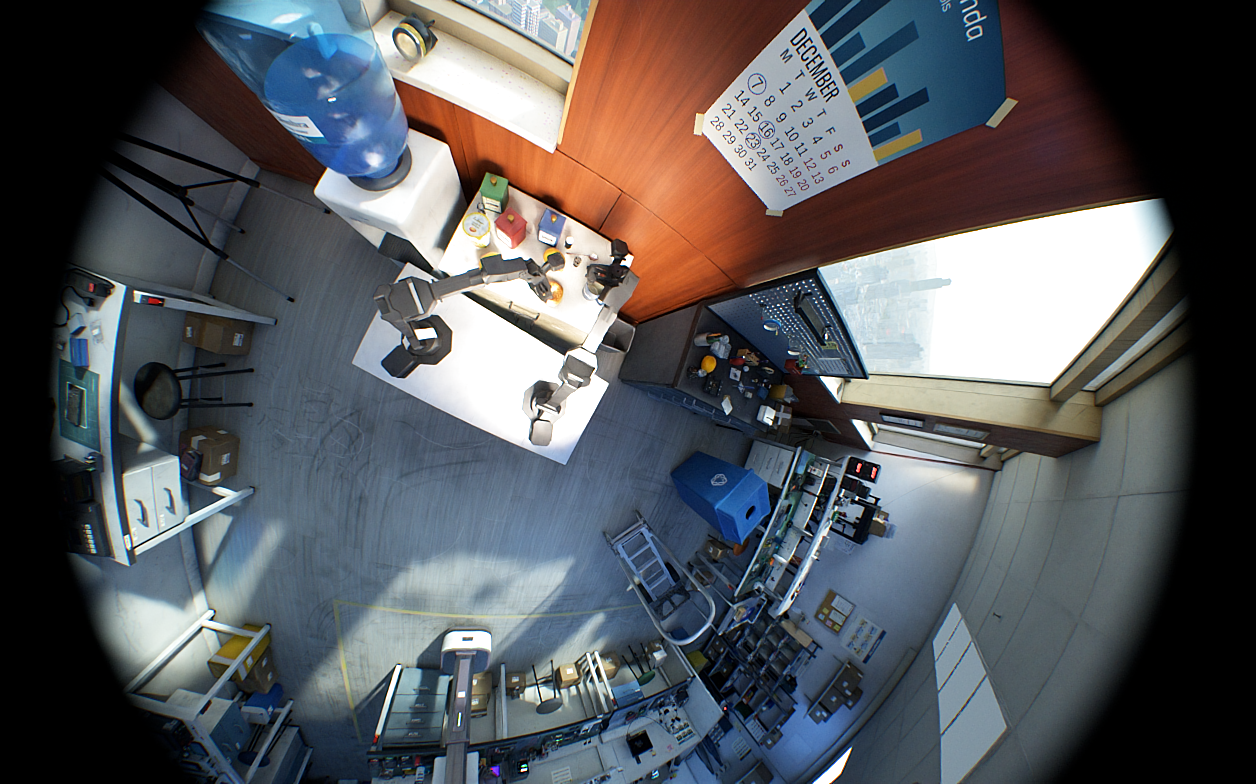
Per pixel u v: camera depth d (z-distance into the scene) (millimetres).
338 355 998
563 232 786
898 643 1592
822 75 191
